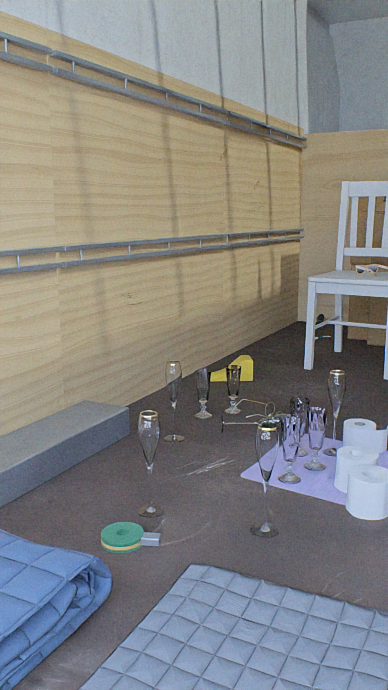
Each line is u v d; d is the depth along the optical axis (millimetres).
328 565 1322
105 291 2246
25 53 1774
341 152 3979
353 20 4366
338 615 1107
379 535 1443
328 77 4534
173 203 2628
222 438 2081
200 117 2753
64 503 1616
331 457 1906
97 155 2126
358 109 4815
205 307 3001
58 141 1940
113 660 1018
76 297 2098
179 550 1386
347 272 3125
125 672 985
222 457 1918
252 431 2146
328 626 1086
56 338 2024
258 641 1058
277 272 3879
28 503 1616
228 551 1381
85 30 2009
